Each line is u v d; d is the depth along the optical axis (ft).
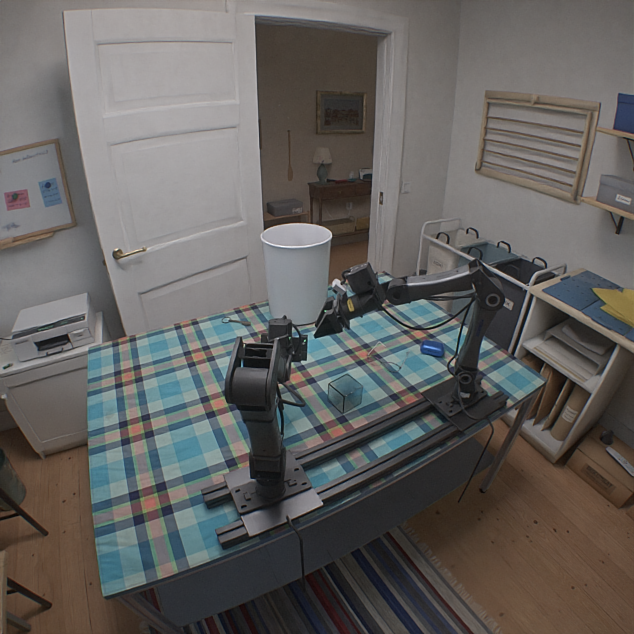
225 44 4.773
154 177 5.003
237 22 4.678
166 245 5.595
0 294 5.135
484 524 4.821
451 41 6.672
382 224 8.276
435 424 3.524
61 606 3.577
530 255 6.972
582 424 5.126
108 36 3.654
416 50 6.469
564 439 5.532
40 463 5.573
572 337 5.342
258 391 1.918
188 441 3.348
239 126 5.559
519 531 4.641
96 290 6.002
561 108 5.218
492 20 5.828
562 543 4.351
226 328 5.025
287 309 4.922
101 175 4.444
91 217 5.398
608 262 5.436
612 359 4.218
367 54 11.138
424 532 4.809
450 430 3.282
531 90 5.751
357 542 4.053
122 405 3.717
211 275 6.436
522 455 5.860
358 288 3.227
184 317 6.377
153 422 3.534
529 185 6.465
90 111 3.969
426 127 7.525
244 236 6.558
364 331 4.954
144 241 5.315
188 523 2.618
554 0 4.563
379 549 4.617
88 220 5.396
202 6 4.543
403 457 3.045
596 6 3.993
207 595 3.444
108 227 4.816
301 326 5.064
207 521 2.646
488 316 2.964
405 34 6.115
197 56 4.579
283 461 2.534
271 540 2.669
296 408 3.755
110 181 4.566
